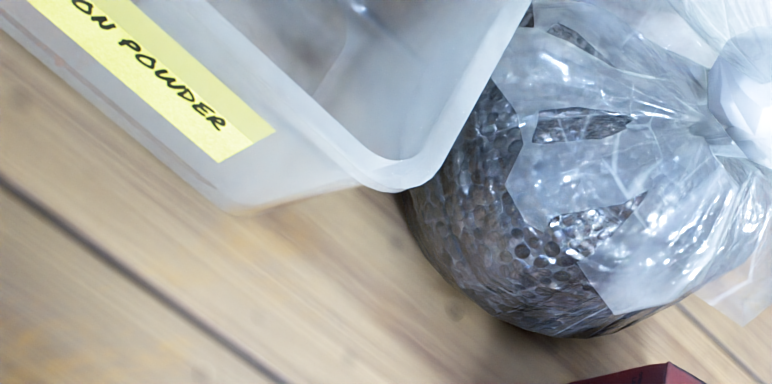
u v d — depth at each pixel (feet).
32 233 1.052
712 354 1.651
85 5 0.980
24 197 1.054
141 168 1.136
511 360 1.399
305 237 1.243
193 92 1.022
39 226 1.058
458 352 1.348
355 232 1.288
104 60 1.026
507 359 1.396
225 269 1.173
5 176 1.047
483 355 1.372
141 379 1.091
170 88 1.027
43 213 1.063
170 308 1.125
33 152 1.068
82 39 1.014
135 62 1.015
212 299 1.156
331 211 1.272
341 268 1.265
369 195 1.311
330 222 1.269
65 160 1.087
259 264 1.200
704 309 1.660
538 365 1.427
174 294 1.131
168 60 0.999
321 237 1.257
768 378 1.725
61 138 1.089
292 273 1.223
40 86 1.086
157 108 1.054
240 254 1.188
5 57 1.070
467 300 1.374
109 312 1.084
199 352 1.135
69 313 1.059
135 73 1.027
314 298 1.235
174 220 1.147
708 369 1.638
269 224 1.217
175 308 1.128
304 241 1.241
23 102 1.072
